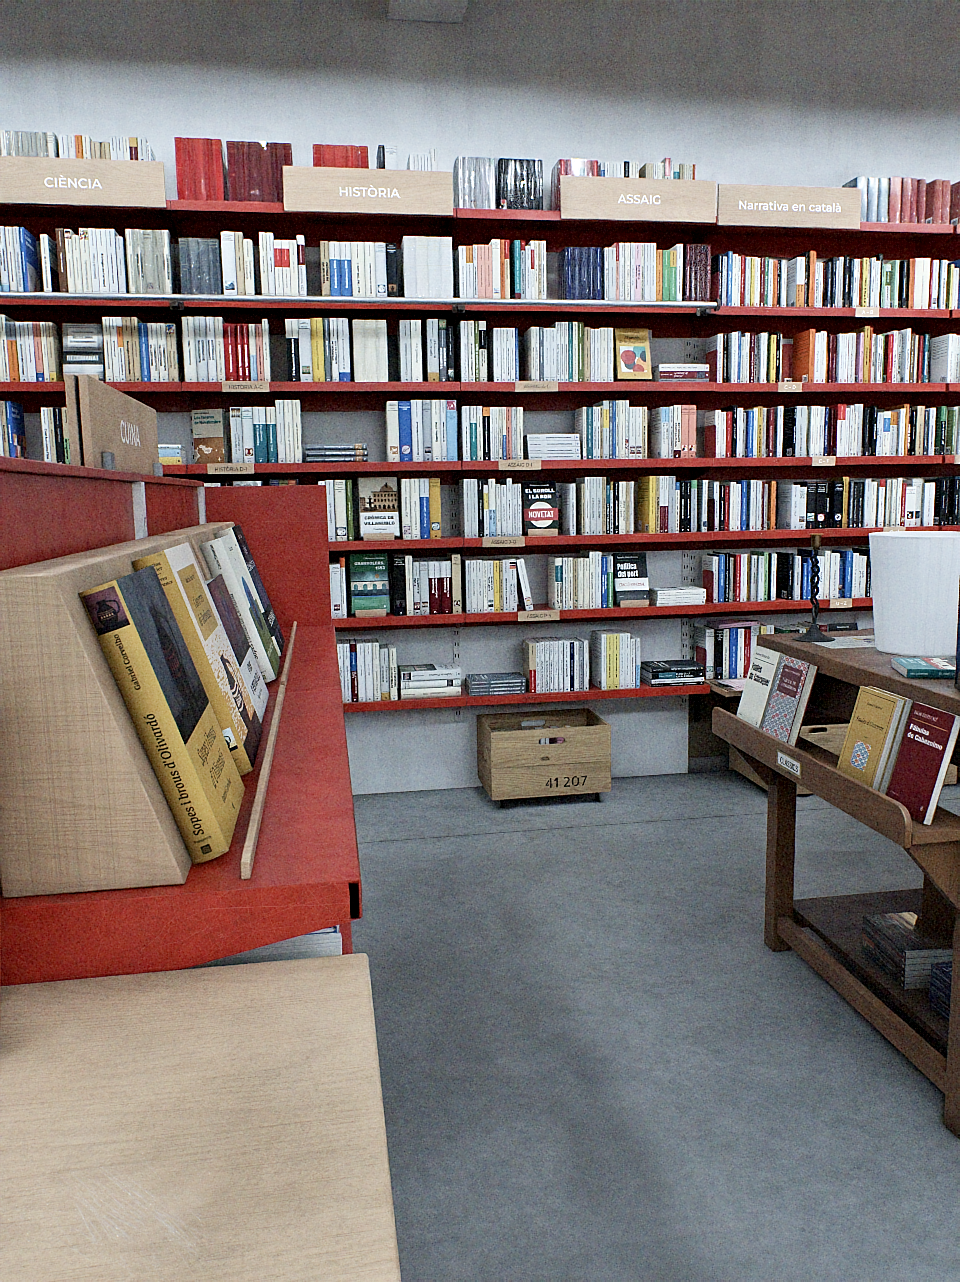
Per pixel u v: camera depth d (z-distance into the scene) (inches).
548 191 156.35
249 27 145.93
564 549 164.42
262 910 31.15
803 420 159.40
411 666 157.88
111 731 30.24
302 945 36.48
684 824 147.42
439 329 146.82
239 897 30.96
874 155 164.20
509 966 104.15
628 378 152.97
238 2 145.22
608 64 155.11
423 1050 88.69
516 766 154.26
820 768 81.43
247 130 147.87
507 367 149.07
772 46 158.90
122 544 48.32
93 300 137.59
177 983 29.77
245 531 91.35
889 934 91.27
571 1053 87.80
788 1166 72.67
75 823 30.46
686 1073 84.48
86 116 144.05
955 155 166.50
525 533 154.69
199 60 145.46
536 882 126.48
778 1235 65.97
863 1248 64.72
